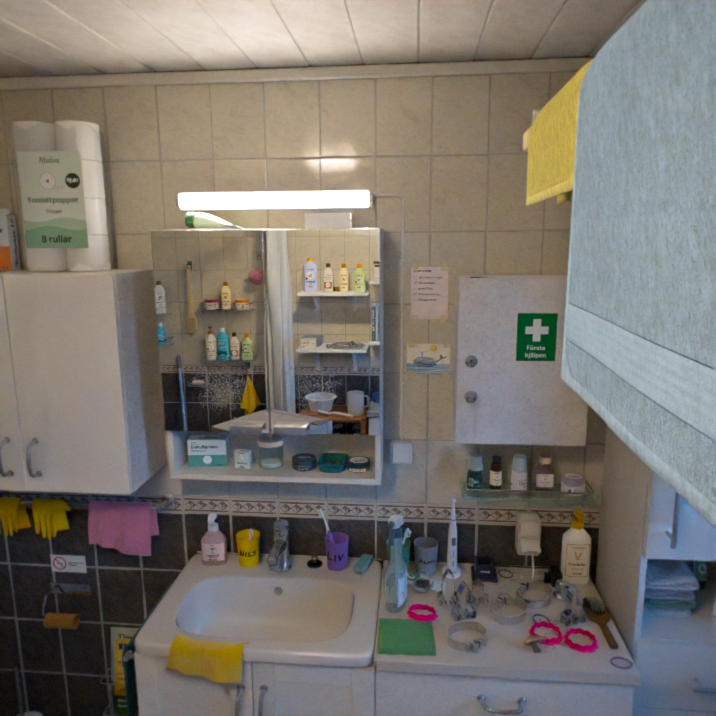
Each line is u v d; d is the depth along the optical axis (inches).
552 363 62.79
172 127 68.09
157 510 77.25
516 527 72.47
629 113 17.86
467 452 71.97
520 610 65.08
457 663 57.03
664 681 60.22
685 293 14.13
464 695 58.22
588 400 21.86
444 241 67.65
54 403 65.05
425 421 71.75
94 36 55.36
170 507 77.00
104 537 75.27
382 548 75.31
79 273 63.11
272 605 71.88
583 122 22.74
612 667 56.34
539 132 31.90
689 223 13.95
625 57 18.18
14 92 69.02
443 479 72.89
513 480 68.90
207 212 69.51
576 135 23.84
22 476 67.07
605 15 51.09
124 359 64.47
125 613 80.56
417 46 59.01
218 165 68.40
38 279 62.60
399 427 72.19
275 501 75.48
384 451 72.92
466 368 63.74
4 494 78.50
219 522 76.73
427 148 65.96
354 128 66.29
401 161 66.48
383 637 60.45
